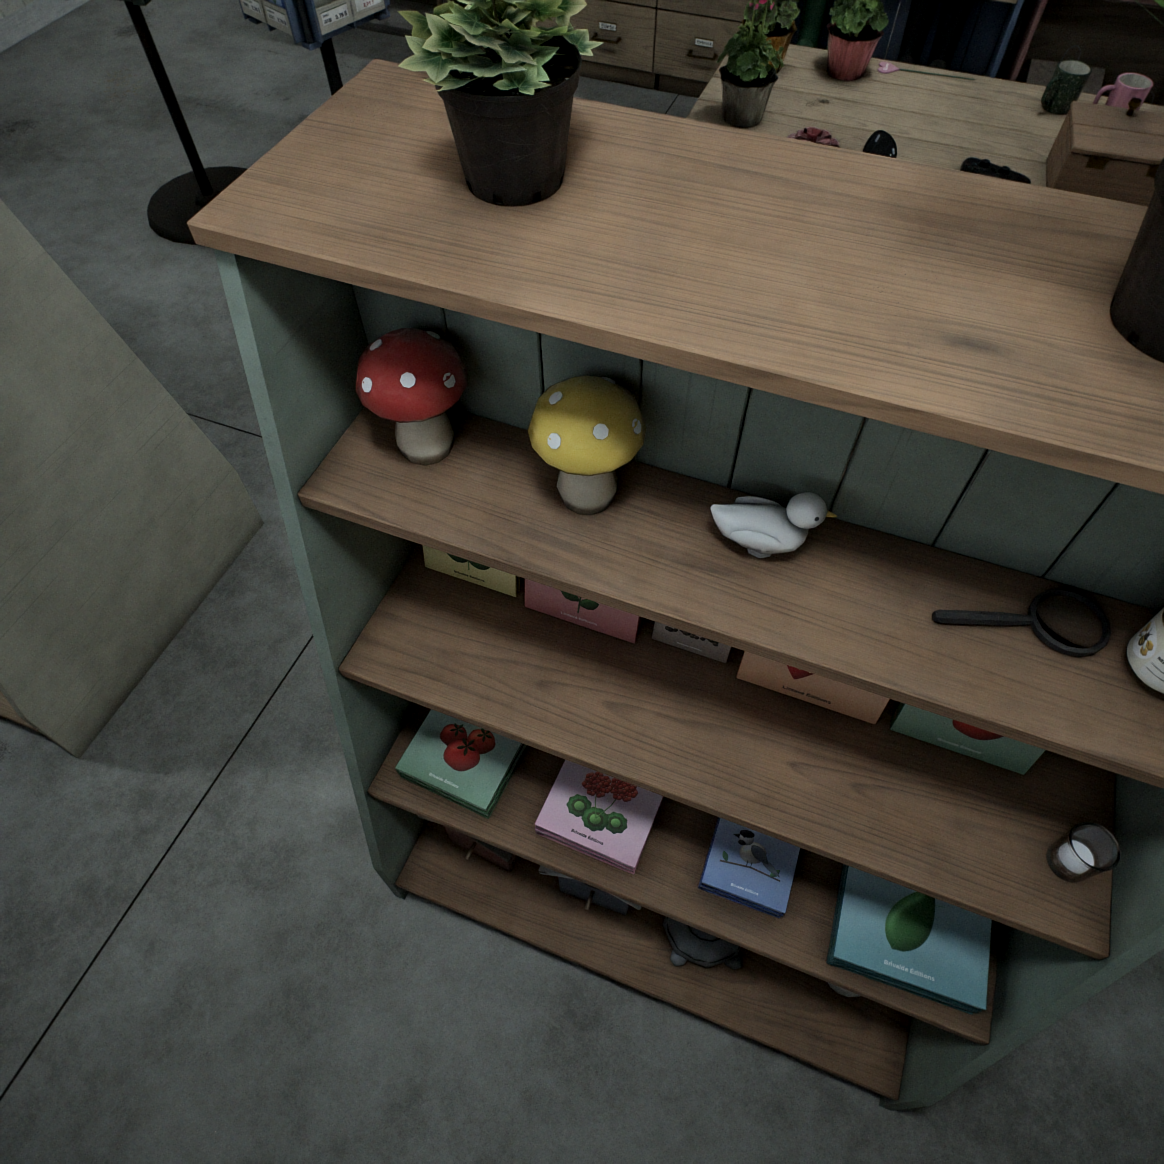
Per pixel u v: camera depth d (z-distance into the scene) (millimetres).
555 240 680
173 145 3480
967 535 843
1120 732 751
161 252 3055
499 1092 1556
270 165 747
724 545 874
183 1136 1519
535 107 630
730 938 1240
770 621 820
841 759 1060
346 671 1137
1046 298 634
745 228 688
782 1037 1500
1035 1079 1563
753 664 1091
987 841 1000
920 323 618
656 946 1588
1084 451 547
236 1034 1612
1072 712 763
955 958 1167
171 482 1942
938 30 3348
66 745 1885
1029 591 839
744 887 1242
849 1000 1533
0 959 1691
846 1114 1533
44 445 1593
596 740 1077
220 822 1849
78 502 1709
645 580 849
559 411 787
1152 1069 1571
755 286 644
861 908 1205
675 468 929
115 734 1970
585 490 866
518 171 677
